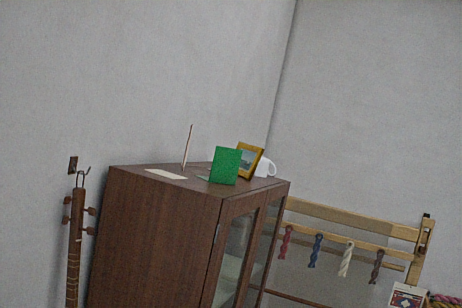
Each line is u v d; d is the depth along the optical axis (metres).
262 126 2.759
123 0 1.158
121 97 1.270
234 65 2.066
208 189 1.235
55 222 1.105
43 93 0.964
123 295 1.241
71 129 1.090
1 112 0.856
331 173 2.799
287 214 2.886
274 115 2.914
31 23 0.873
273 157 2.916
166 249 1.197
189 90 1.683
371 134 2.721
